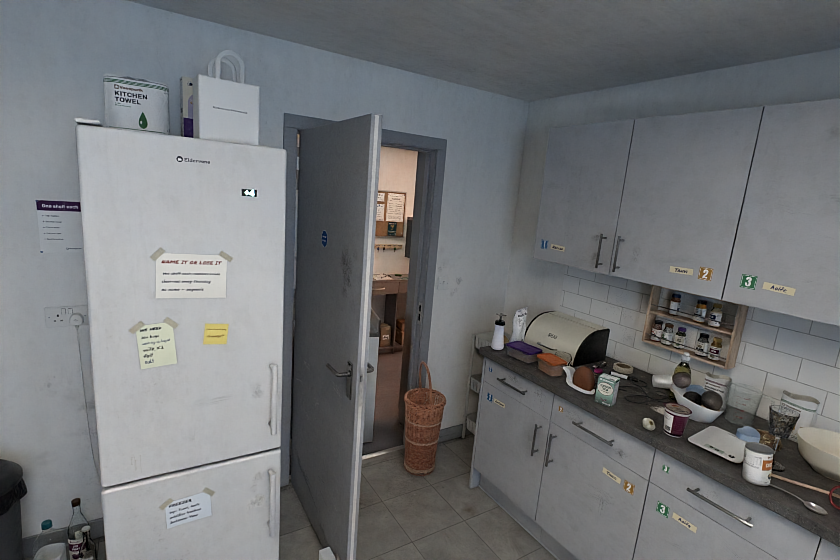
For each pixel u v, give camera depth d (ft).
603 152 6.950
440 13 5.344
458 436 10.617
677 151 5.992
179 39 6.124
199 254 4.809
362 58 7.457
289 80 6.990
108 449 4.738
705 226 5.729
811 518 4.126
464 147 9.014
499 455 7.994
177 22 6.072
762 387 6.153
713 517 4.963
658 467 5.486
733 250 5.466
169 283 4.707
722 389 6.193
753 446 4.658
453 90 8.598
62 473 6.475
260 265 5.178
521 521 7.879
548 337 8.085
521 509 7.566
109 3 5.654
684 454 5.083
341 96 7.476
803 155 4.850
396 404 12.009
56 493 6.488
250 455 5.651
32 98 5.460
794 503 4.329
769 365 6.074
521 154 9.860
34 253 5.784
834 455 4.623
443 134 8.688
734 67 6.317
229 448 5.444
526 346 7.779
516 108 9.512
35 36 5.357
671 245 6.109
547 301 9.436
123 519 4.966
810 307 4.849
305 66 7.072
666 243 6.166
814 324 5.645
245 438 5.526
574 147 7.409
